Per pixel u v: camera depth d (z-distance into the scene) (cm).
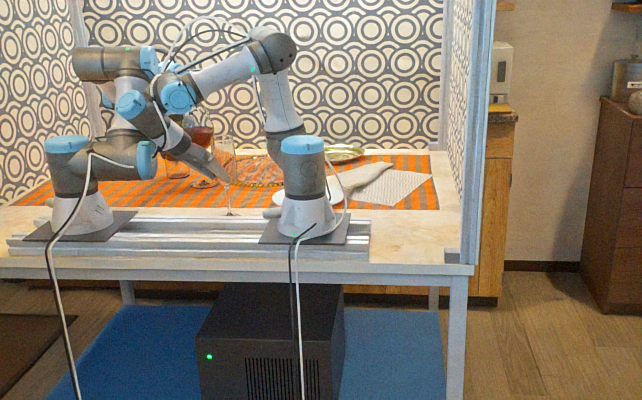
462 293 135.2
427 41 203.2
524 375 234.9
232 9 205.7
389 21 202.1
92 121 222.0
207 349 170.7
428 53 204.6
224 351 170.4
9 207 172.5
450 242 142.3
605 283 270.8
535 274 310.4
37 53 190.8
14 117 179.8
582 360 243.0
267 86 137.5
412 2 199.4
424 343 215.4
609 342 253.8
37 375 244.3
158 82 131.4
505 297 289.4
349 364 205.2
